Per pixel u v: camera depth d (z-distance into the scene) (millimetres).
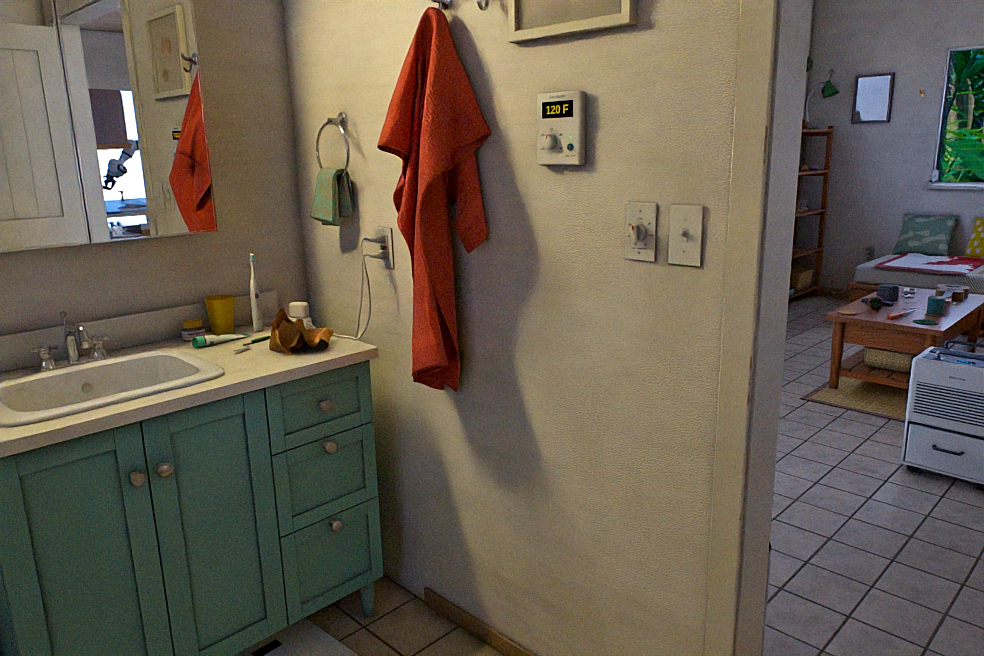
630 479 1576
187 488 1671
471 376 1889
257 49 2157
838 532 2581
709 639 1491
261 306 2271
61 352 1885
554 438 1717
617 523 1626
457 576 2096
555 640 1846
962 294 4186
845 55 6109
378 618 2166
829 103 6267
